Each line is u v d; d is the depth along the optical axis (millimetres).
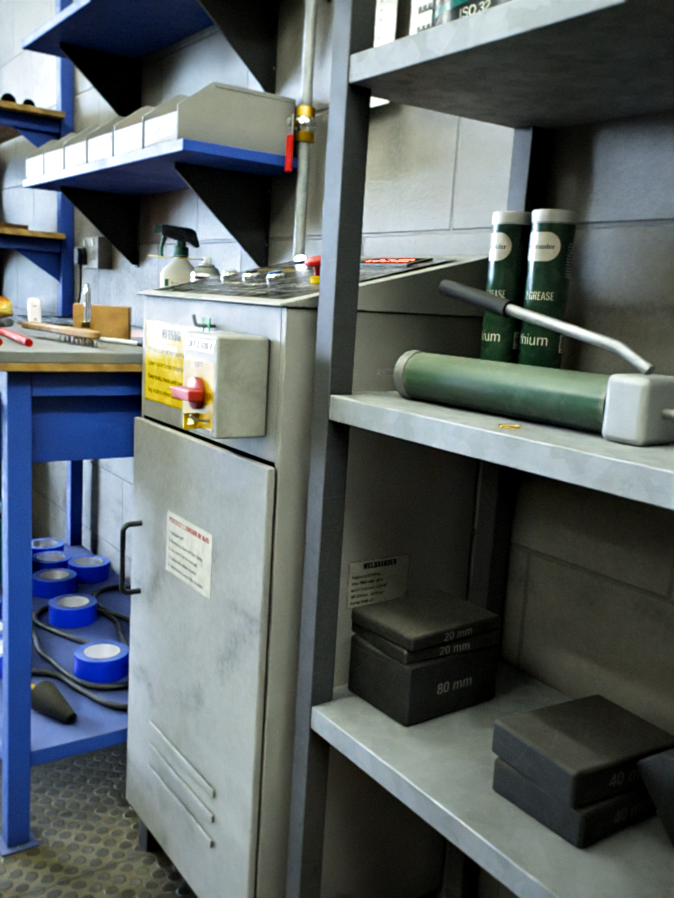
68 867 1538
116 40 2112
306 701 1112
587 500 1149
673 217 1026
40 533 3285
